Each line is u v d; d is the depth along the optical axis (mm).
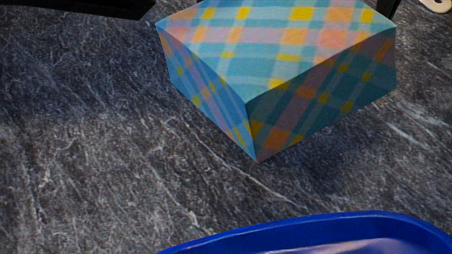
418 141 472
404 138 474
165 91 513
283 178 459
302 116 390
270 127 383
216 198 453
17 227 447
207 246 311
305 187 454
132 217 447
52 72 531
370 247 314
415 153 466
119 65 532
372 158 465
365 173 458
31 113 507
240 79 377
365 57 391
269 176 461
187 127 490
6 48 550
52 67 534
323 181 456
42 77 528
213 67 385
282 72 377
